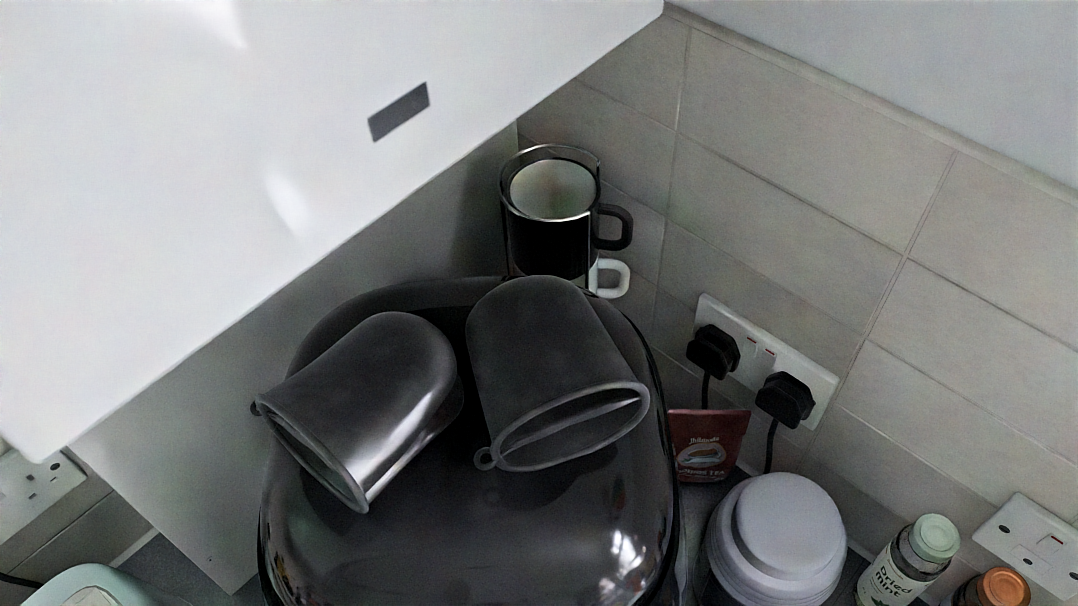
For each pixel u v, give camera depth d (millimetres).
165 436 625
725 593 719
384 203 372
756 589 676
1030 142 448
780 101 548
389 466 456
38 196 244
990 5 417
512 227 702
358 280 705
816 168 562
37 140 235
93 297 280
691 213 691
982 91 450
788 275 652
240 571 812
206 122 277
